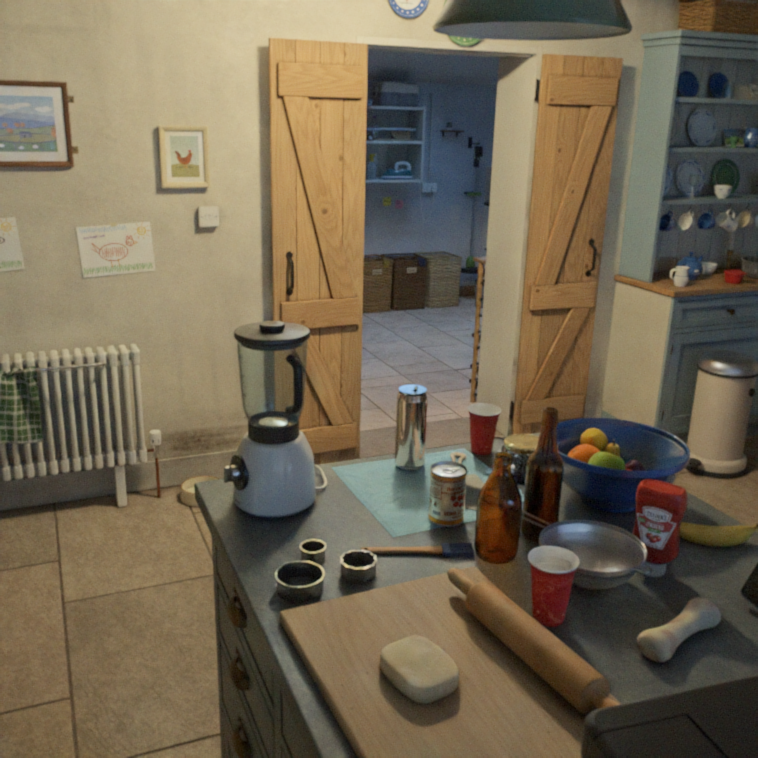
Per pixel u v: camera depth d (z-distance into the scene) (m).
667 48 3.975
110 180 3.347
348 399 3.995
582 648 1.245
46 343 3.440
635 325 4.372
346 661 1.172
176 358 3.674
